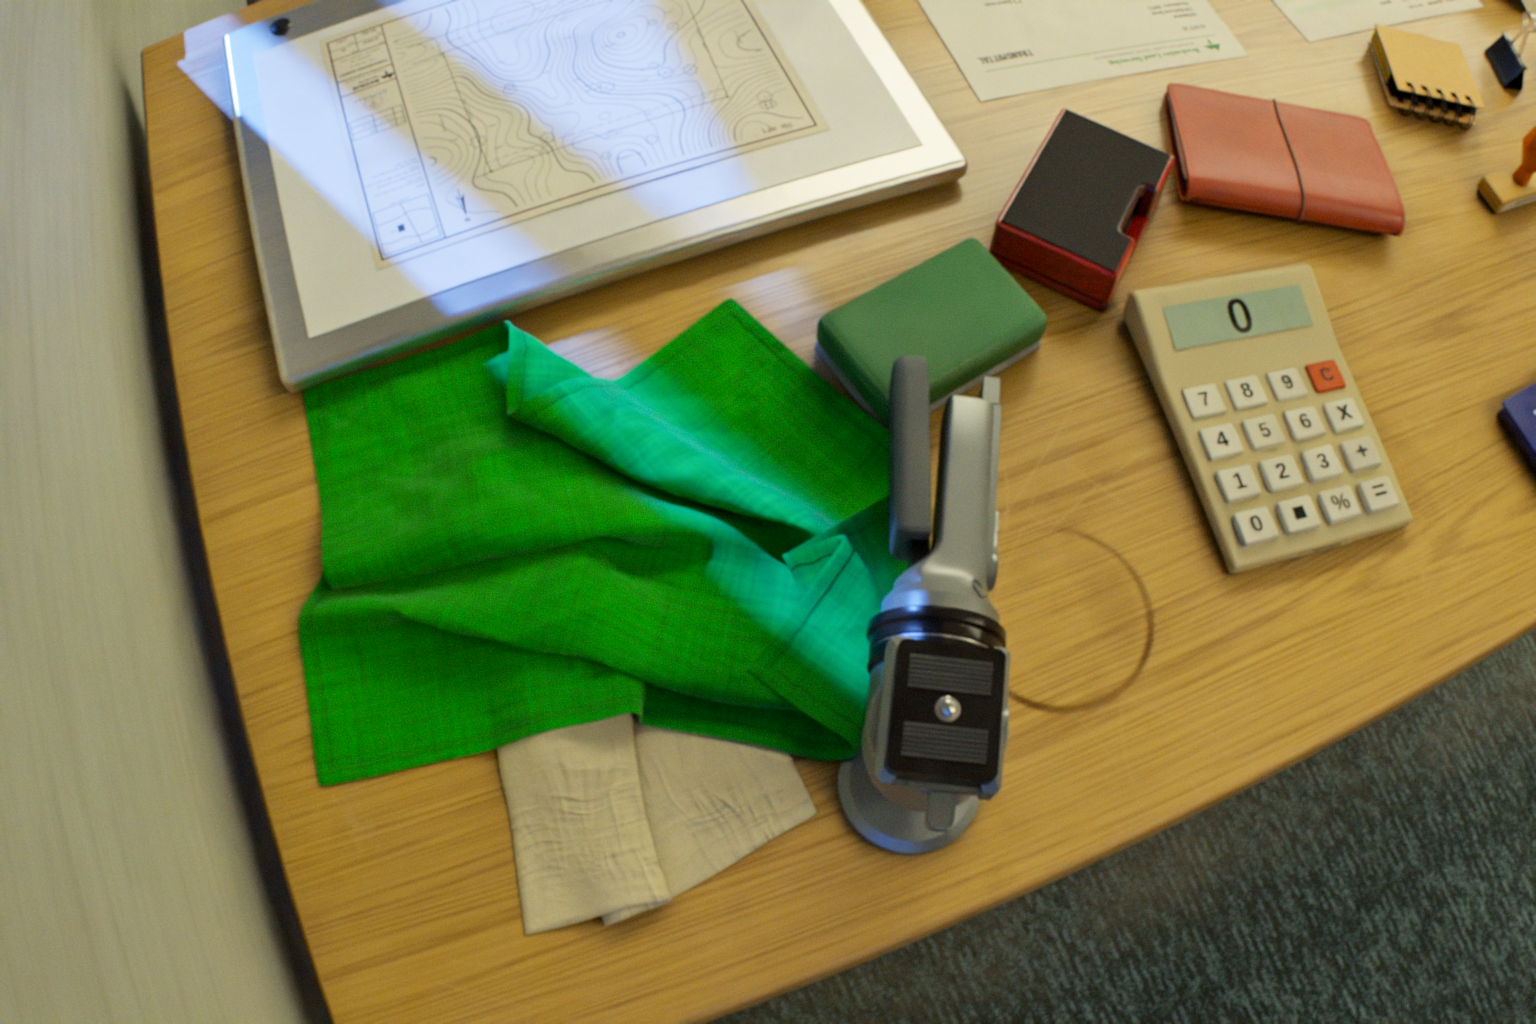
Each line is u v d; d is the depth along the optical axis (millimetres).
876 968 1440
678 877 602
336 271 720
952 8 851
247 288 742
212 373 716
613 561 659
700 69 790
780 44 802
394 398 708
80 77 715
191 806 553
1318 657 655
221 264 750
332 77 788
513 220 736
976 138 799
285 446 696
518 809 611
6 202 521
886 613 573
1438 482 702
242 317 733
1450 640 660
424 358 719
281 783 615
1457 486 702
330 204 742
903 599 574
